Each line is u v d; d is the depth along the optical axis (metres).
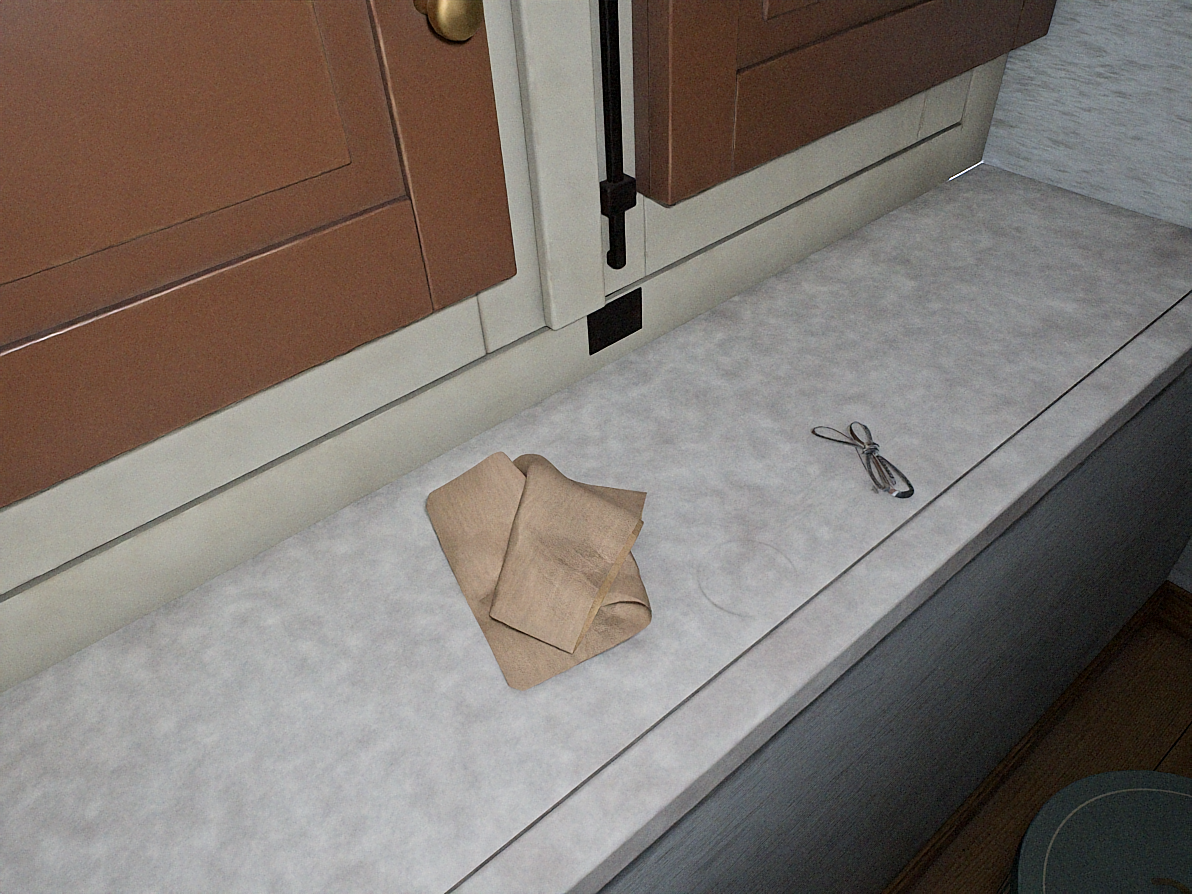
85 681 0.423
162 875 0.350
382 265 0.402
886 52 0.567
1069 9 0.678
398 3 0.347
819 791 0.645
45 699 0.416
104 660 0.431
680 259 0.593
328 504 0.494
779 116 0.530
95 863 0.355
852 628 0.420
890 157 0.694
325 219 0.378
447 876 0.344
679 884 0.534
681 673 0.407
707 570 0.452
